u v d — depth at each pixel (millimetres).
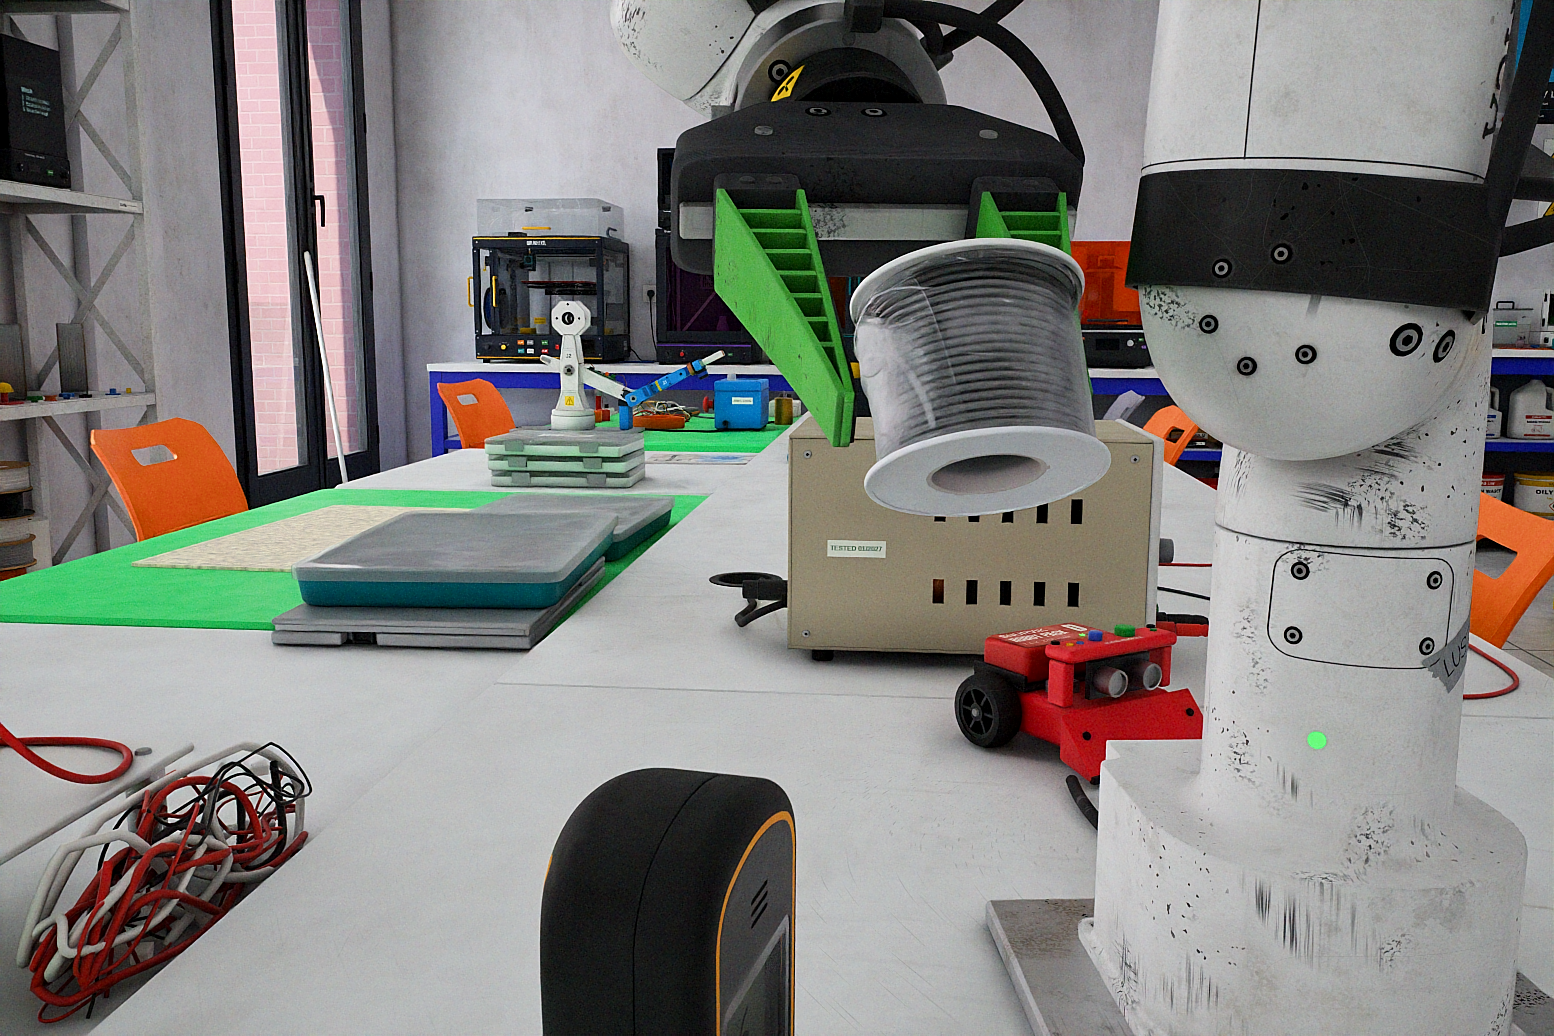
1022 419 265
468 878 587
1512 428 5807
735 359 6020
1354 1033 391
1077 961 492
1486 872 395
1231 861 403
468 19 6501
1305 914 391
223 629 1135
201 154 4831
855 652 989
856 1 430
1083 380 280
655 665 949
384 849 618
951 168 391
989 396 267
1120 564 917
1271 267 301
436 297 6728
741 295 360
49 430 4009
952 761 746
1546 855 618
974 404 266
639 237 6578
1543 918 553
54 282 4019
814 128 398
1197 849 412
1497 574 5267
